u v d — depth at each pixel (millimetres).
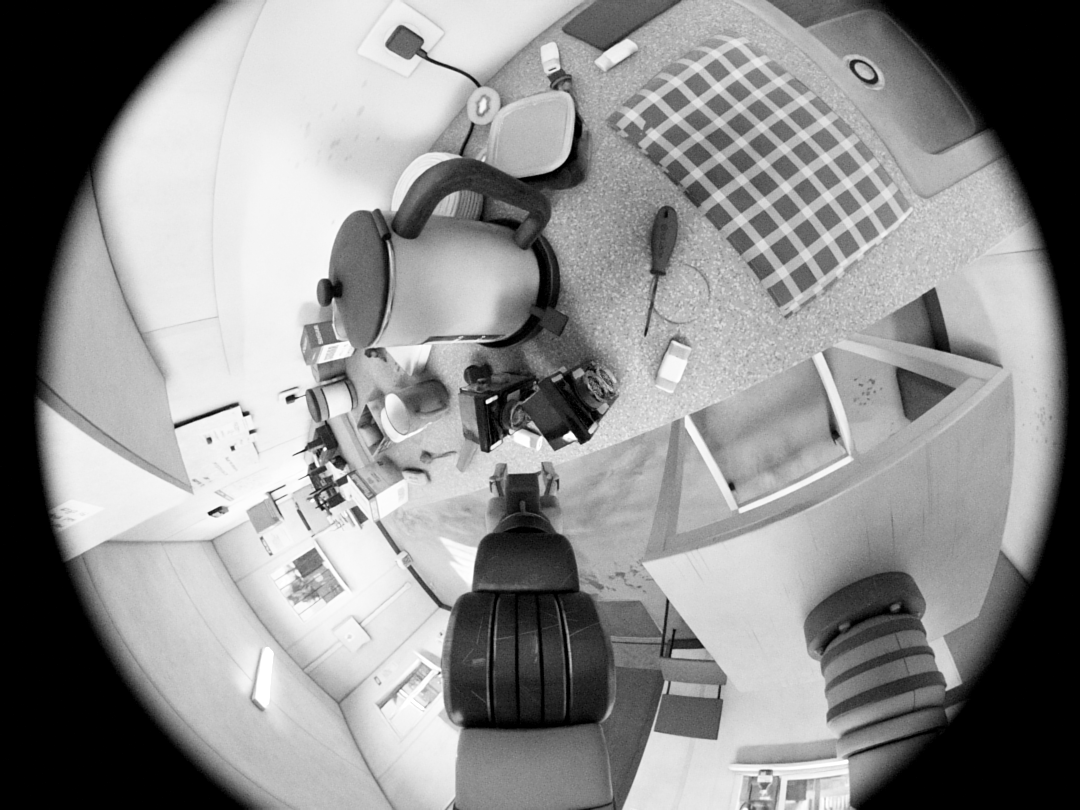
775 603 262
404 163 346
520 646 67
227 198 171
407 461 635
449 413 492
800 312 209
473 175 143
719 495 1165
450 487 570
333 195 313
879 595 149
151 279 136
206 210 157
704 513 1226
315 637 2008
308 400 596
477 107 254
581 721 53
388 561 3392
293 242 334
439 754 1033
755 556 266
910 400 554
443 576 3081
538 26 186
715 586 304
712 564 298
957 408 107
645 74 185
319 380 616
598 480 1467
